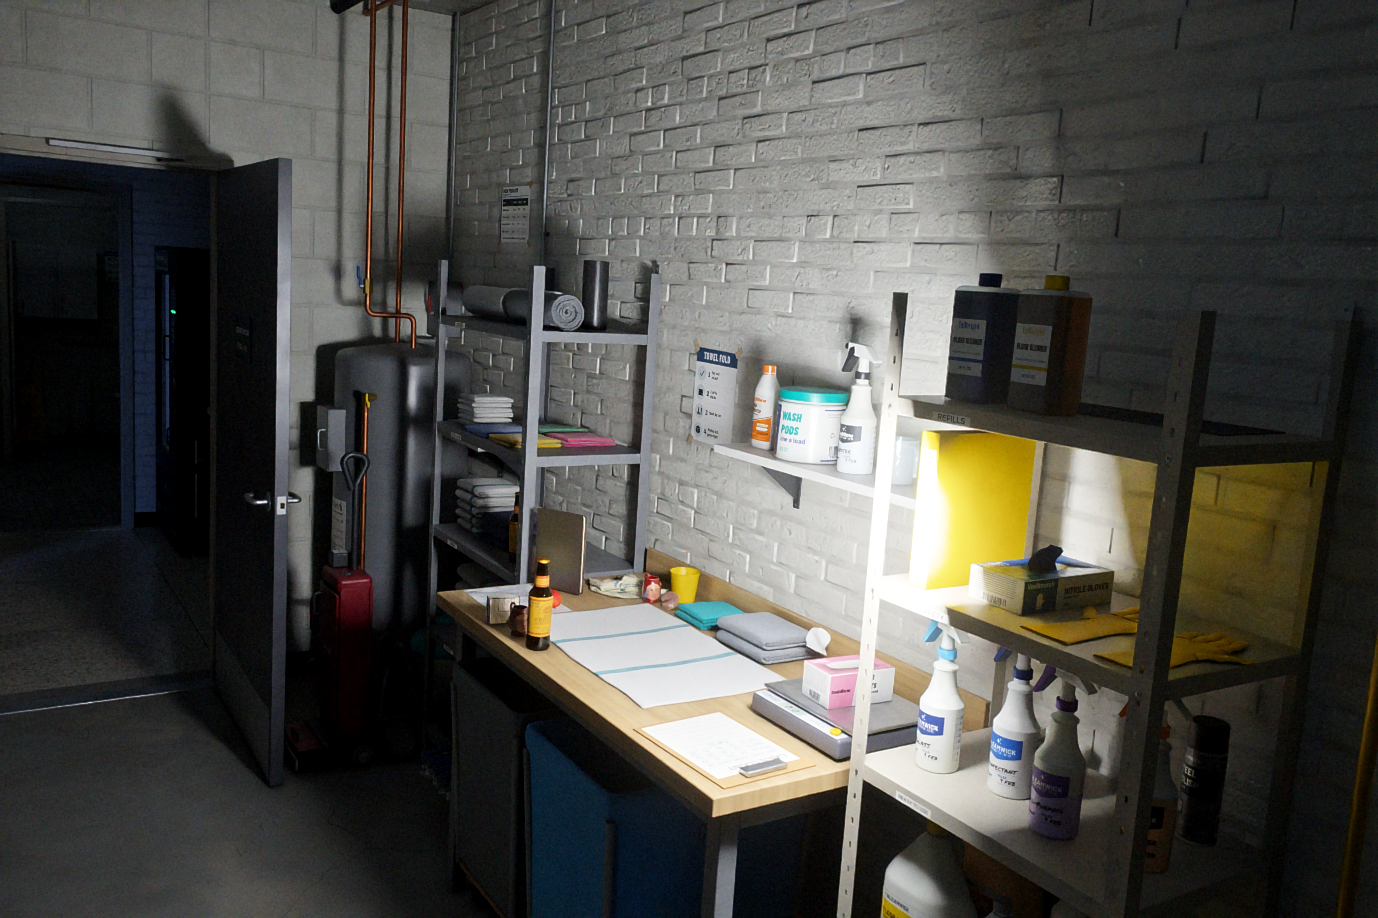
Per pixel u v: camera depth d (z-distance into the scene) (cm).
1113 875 172.5
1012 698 208.5
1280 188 192.9
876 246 276.2
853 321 284.8
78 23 425.2
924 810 206.2
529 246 442.5
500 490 401.0
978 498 214.0
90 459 973.0
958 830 199.4
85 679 485.9
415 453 456.3
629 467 381.5
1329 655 188.1
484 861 314.2
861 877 286.7
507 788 297.7
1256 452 171.0
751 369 321.0
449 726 410.9
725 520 334.7
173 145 447.9
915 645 268.9
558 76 418.9
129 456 740.4
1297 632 190.1
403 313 461.6
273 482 383.2
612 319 389.2
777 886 280.0
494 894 308.9
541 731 284.6
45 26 420.0
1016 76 239.7
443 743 409.6
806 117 298.0
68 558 667.7
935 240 260.4
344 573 415.4
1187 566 208.7
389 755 422.4
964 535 213.6
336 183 482.9
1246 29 197.1
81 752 416.9
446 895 337.4
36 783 391.5
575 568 334.7
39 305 1025.3
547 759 272.0
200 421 677.1
